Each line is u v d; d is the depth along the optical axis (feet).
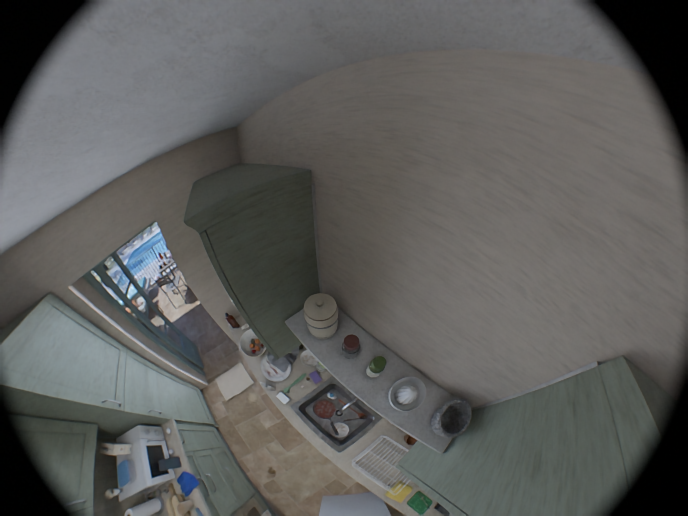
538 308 0.448
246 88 0.697
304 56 0.425
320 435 2.604
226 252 1.192
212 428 3.119
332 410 3.535
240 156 2.784
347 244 1.578
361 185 1.145
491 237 0.625
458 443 0.731
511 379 0.642
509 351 0.657
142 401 1.253
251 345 4.159
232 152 2.677
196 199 1.153
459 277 0.886
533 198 0.344
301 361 3.940
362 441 2.477
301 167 1.523
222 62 0.272
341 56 0.449
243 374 5.935
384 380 1.558
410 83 0.464
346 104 0.810
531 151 0.254
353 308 2.033
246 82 0.591
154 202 1.774
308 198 1.529
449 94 0.381
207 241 1.021
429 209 0.864
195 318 7.685
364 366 1.698
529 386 0.489
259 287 1.622
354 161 1.071
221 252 1.156
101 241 0.927
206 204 0.963
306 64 0.528
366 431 2.684
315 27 0.202
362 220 1.307
